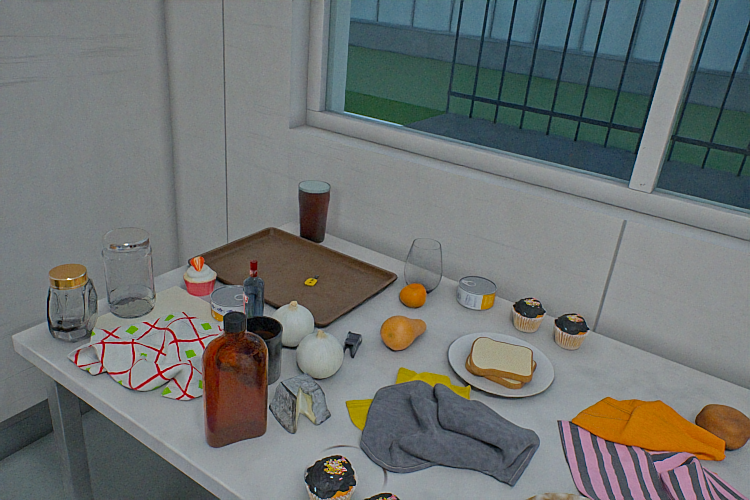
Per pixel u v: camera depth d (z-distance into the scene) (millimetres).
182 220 2039
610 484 884
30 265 1670
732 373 1179
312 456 890
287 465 870
